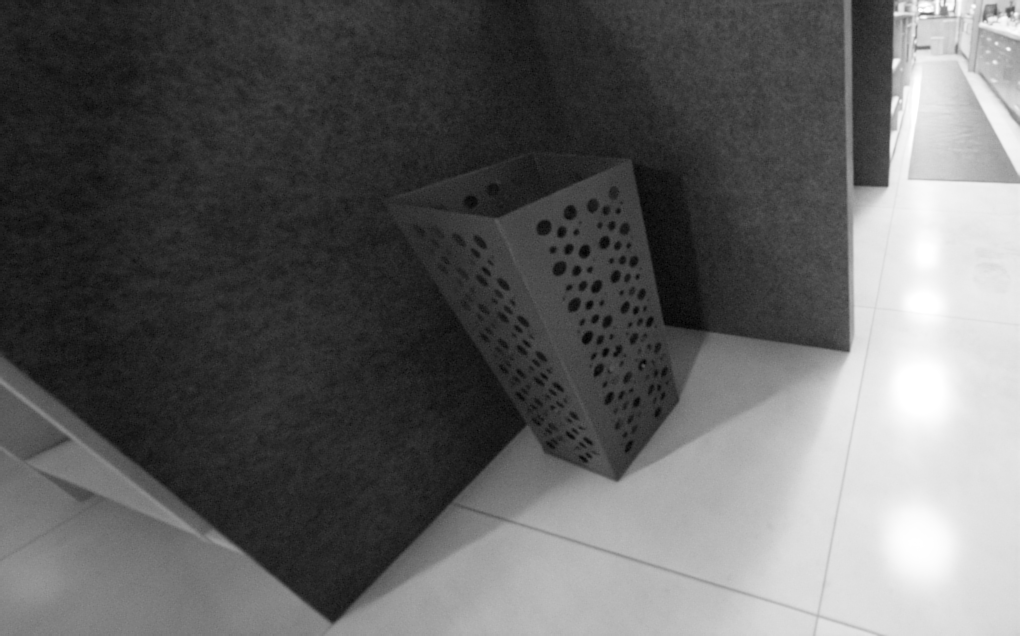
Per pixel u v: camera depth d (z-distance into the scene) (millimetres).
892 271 1164
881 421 738
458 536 604
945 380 813
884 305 1031
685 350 924
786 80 666
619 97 756
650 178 820
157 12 375
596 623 507
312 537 496
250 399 443
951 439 701
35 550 616
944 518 592
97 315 356
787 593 524
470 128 641
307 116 471
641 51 706
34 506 677
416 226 525
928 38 7546
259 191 440
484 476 684
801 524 595
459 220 453
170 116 385
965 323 957
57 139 335
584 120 797
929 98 3404
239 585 563
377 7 524
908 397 781
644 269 654
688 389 825
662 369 776
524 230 459
